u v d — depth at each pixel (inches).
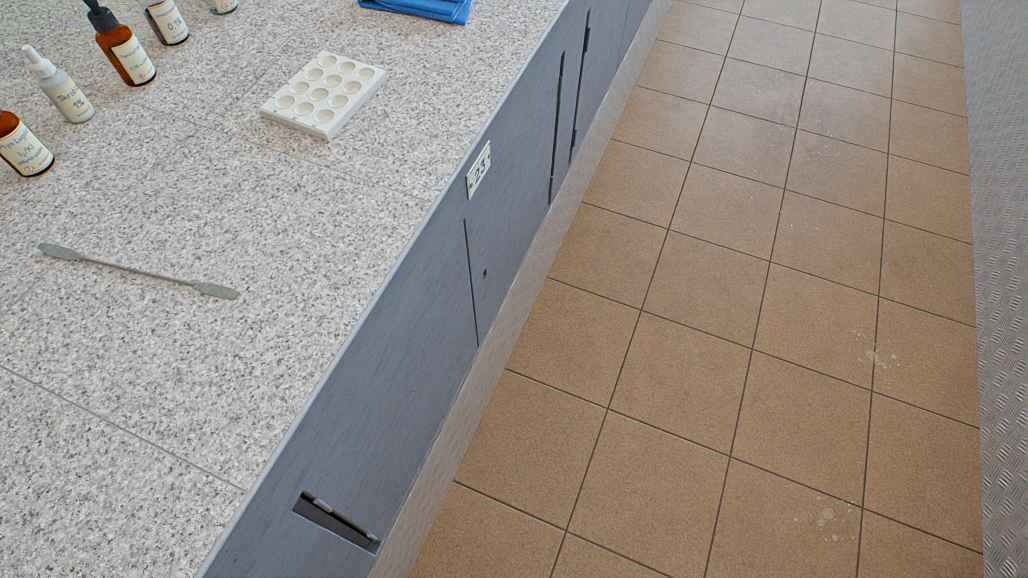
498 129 25.53
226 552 15.49
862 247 63.17
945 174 69.32
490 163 25.78
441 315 30.12
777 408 52.92
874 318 58.19
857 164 70.19
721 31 85.30
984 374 53.81
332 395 18.55
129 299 19.26
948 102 76.69
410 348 27.22
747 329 57.49
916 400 53.31
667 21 86.66
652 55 82.01
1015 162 60.63
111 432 16.73
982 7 81.52
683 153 71.13
